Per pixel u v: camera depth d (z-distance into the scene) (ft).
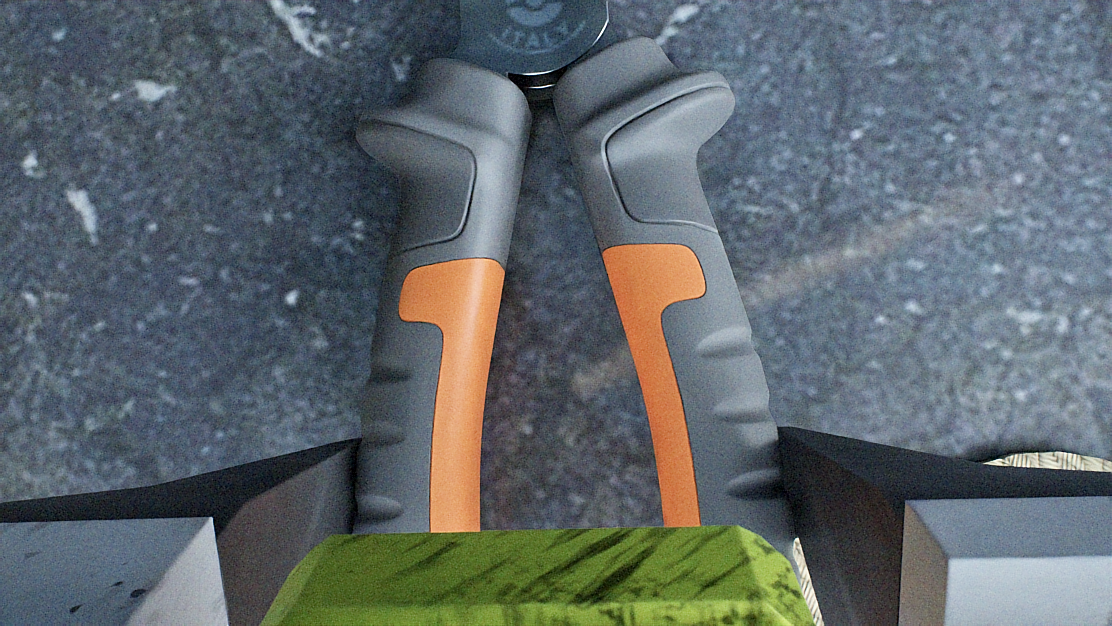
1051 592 0.262
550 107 0.552
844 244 0.526
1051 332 0.509
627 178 0.469
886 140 0.530
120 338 0.564
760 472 0.440
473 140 0.476
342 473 0.459
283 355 0.552
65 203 0.576
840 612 0.378
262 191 0.564
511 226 0.509
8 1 0.595
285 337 0.553
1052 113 0.522
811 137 0.534
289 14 0.575
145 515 0.326
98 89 0.582
